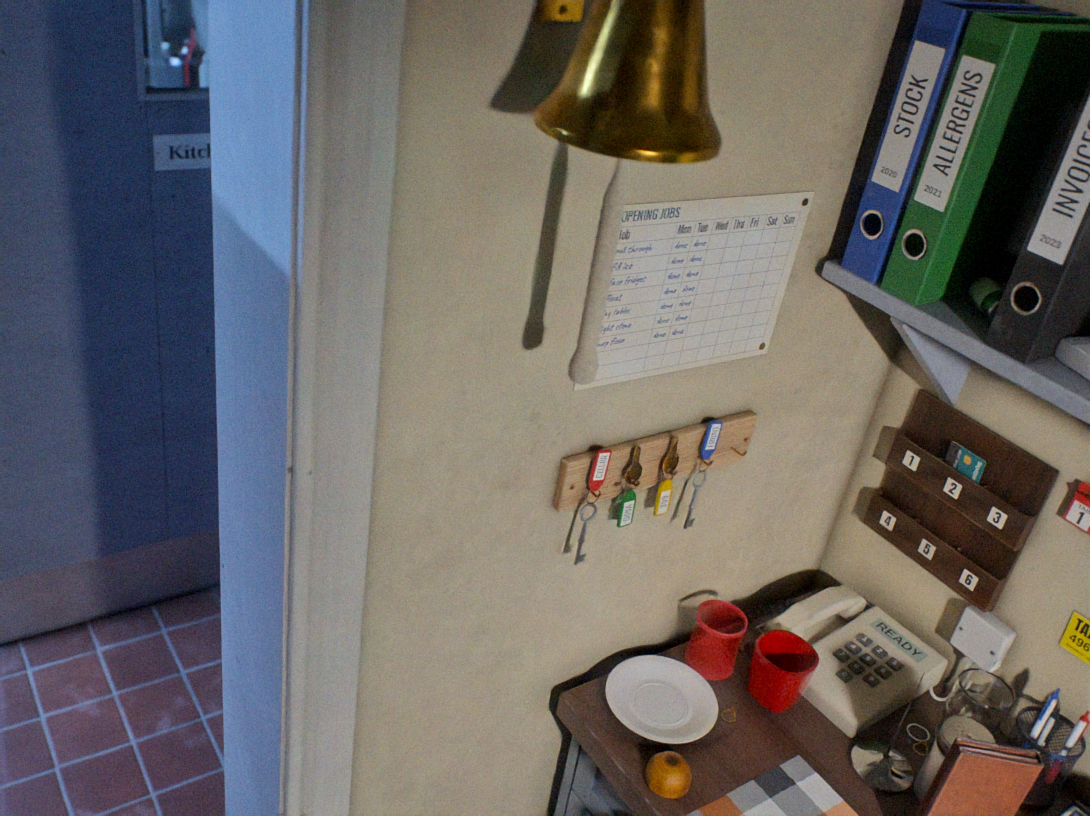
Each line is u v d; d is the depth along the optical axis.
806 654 1.356
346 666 1.079
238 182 0.901
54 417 2.224
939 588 1.431
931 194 1.074
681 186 1.032
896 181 1.107
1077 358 1.017
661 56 0.731
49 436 2.240
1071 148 0.944
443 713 1.253
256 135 0.841
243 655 1.183
